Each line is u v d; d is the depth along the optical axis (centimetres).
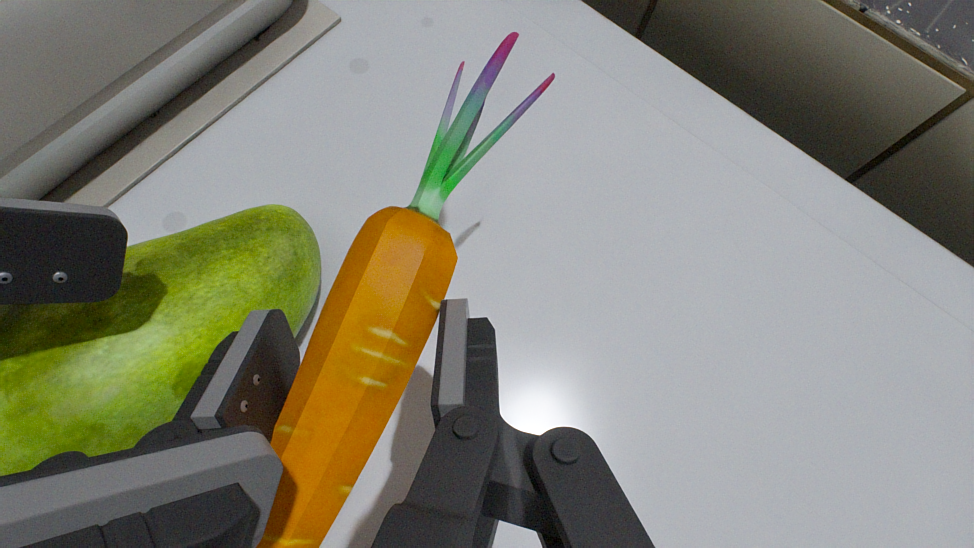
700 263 22.4
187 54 20.5
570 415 19.8
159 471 6.1
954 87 22.8
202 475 6.4
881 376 21.3
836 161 29.1
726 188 23.9
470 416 9.8
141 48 23.2
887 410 20.8
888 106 25.2
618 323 21.2
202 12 24.2
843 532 19.1
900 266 23.3
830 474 19.8
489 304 21.0
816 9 24.2
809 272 22.7
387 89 24.2
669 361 20.8
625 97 25.2
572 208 22.9
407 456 18.8
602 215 22.9
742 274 22.4
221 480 6.7
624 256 22.3
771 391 20.7
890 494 19.7
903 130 25.5
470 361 11.8
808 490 19.5
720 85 30.5
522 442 10.0
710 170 24.1
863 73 24.8
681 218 23.1
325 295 20.6
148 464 6.2
